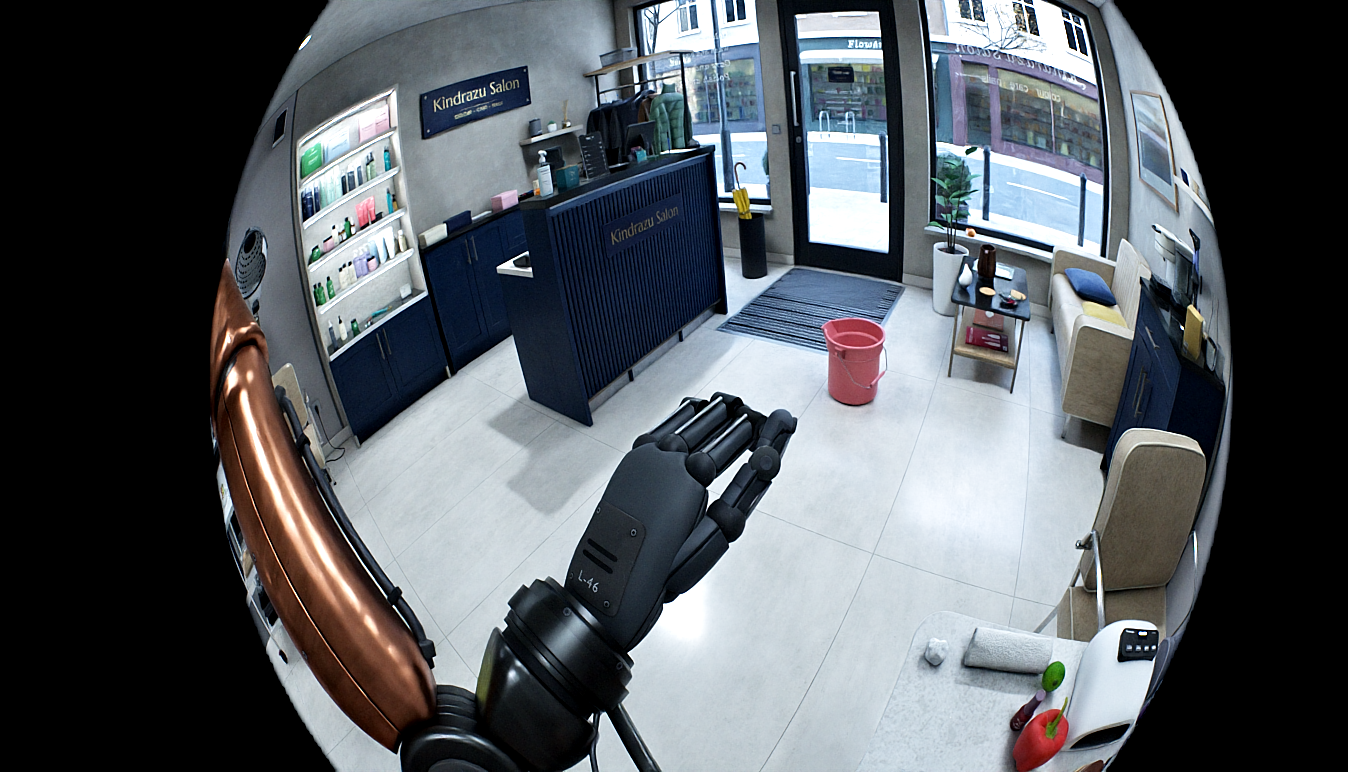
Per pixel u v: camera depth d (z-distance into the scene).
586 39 3.776
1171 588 0.812
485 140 3.227
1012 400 2.248
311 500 0.124
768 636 1.425
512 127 3.416
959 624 0.576
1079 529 1.460
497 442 2.440
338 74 1.742
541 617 0.166
